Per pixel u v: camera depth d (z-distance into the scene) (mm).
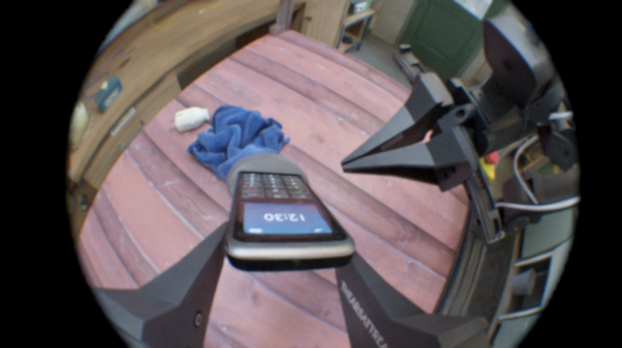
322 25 1050
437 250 328
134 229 242
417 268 309
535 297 993
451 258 326
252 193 124
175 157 308
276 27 471
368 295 75
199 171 308
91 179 322
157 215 264
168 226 262
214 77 394
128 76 369
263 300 253
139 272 217
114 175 263
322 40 1189
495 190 1632
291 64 447
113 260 204
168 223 264
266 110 379
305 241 84
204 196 295
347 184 348
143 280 214
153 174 287
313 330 246
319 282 278
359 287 82
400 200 354
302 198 130
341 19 1166
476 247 311
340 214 325
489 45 78
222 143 294
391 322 60
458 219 362
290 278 273
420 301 286
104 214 229
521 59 53
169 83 485
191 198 289
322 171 349
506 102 97
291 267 77
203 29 489
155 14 495
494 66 89
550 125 97
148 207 264
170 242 254
